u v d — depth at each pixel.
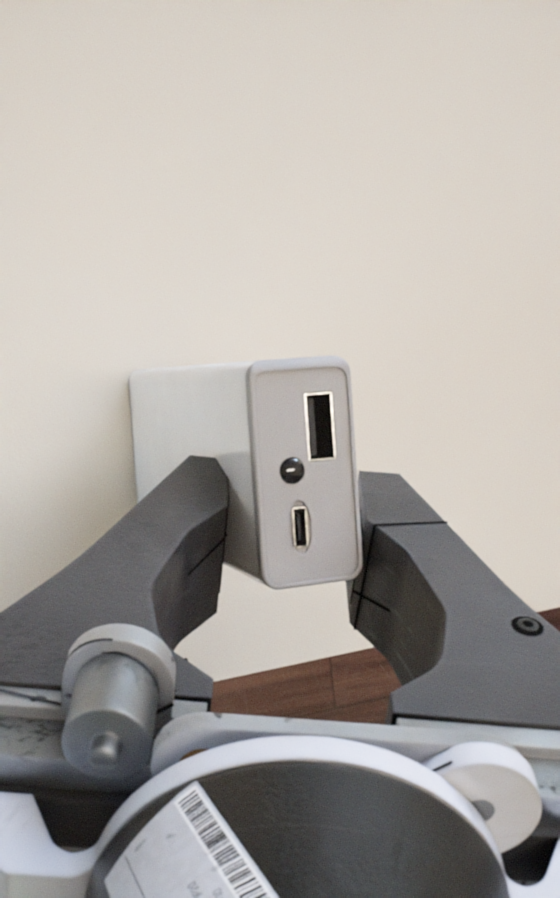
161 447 0.283
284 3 0.326
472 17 0.346
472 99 0.347
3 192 0.302
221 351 0.324
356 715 1.157
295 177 0.329
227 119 0.322
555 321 0.360
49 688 0.167
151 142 0.315
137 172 0.314
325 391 0.228
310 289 0.332
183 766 0.141
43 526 0.310
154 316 0.317
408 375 0.344
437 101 0.343
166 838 0.131
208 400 0.239
